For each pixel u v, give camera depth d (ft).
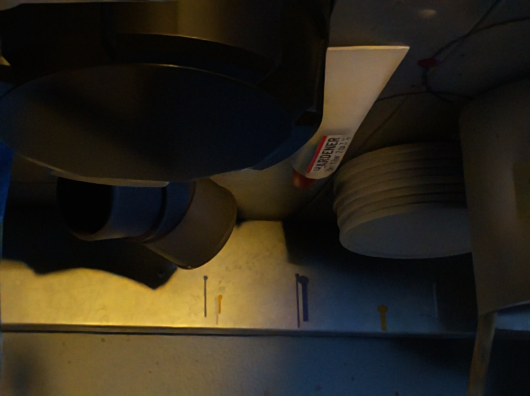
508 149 1.480
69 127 1.108
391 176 1.742
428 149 1.740
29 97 1.025
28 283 2.010
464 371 2.312
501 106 1.508
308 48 1.078
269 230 2.195
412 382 2.267
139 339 2.131
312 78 1.098
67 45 0.948
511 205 1.454
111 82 0.994
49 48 0.954
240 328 2.101
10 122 1.090
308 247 2.206
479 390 1.468
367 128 1.687
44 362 2.060
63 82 0.991
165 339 2.146
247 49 0.964
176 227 1.701
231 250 2.154
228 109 1.070
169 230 1.709
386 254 2.007
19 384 2.031
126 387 2.088
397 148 1.752
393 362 2.271
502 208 1.465
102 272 2.060
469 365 2.321
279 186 1.984
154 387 2.104
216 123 1.108
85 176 1.274
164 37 0.929
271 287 2.150
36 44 0.956
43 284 2.018
